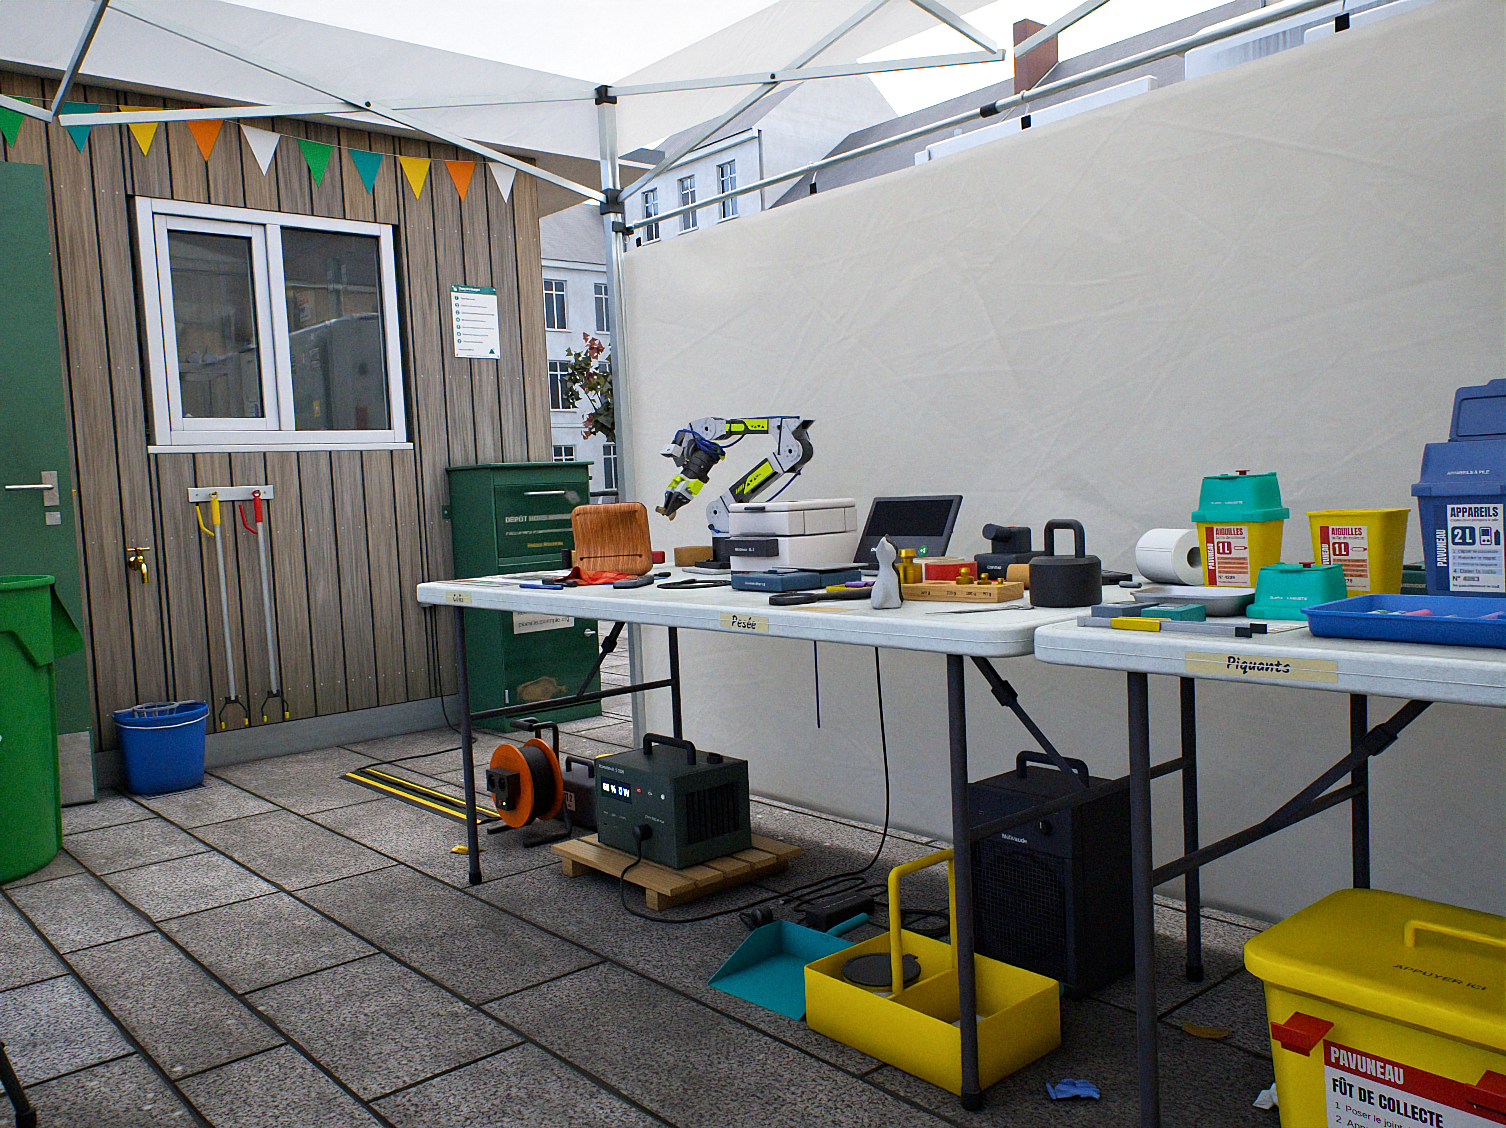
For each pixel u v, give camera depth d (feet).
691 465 9.735
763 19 10.396
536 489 16.224
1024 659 8.907
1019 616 5.815
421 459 16.415
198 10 9.656
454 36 10.903
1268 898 7.652
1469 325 6.561
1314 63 7.043
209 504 14.649
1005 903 7.508
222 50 9.627
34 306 12.811
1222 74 7.444
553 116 11.758
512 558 16.011
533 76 11.607
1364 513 5.390
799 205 10.311
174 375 14.446
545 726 11.059
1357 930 5.100
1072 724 8.644
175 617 14.430
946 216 9.131
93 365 13.813
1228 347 7.558
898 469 9.695
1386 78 6.771
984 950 7.670
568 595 8.181
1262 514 5.760
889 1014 6.465
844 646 10.274
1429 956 4.810
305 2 10.037
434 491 16.531
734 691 11.487
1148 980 5.203
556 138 11.784
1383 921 5.186
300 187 15.276
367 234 15.880
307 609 15.442
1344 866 7.283
